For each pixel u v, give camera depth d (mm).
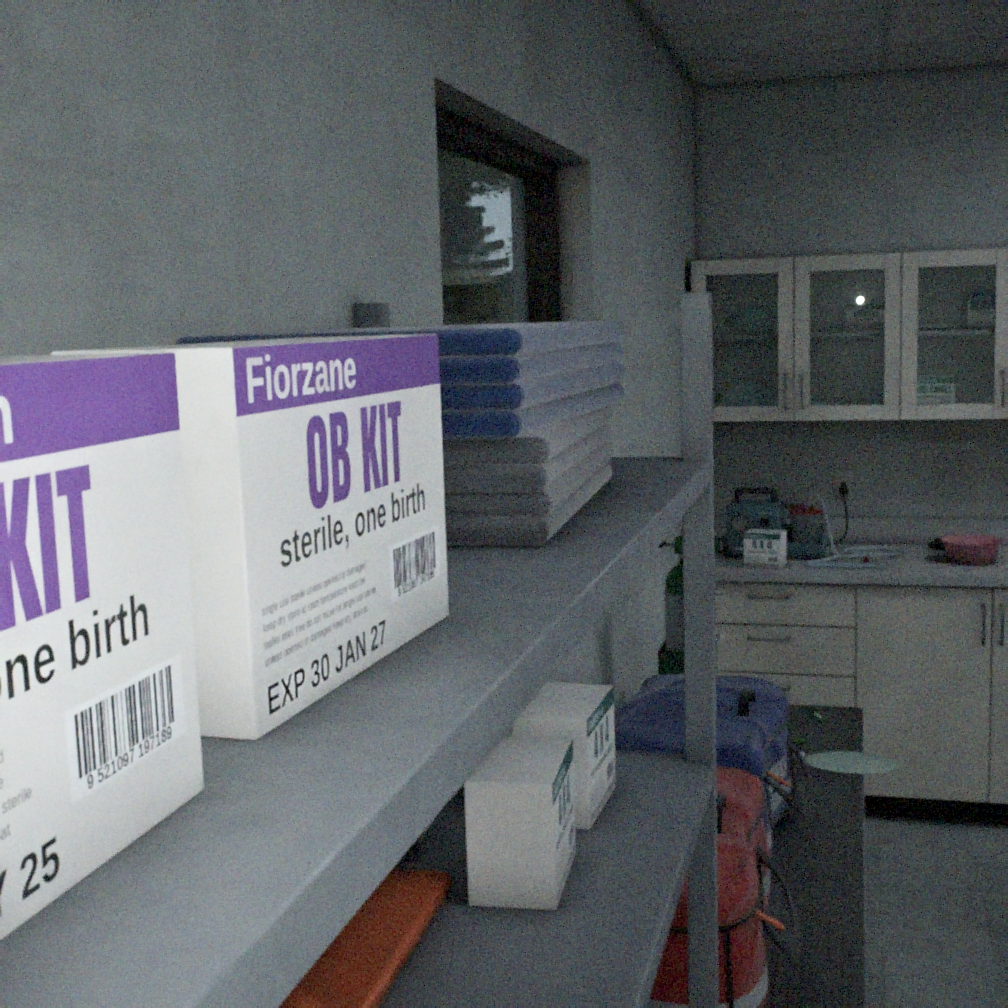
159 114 1194
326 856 441
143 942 383
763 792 2439
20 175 997
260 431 565
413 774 522
